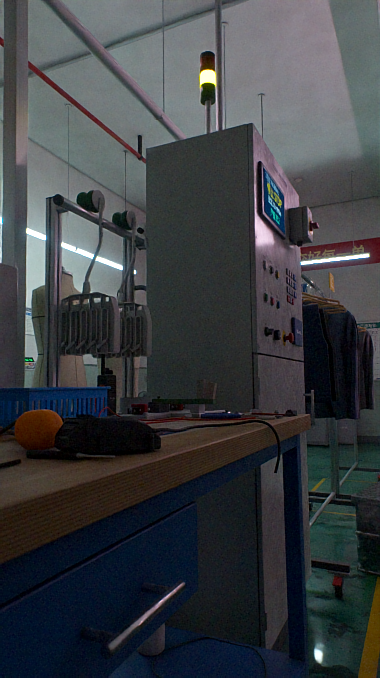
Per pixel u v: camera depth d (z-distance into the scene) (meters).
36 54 4.361
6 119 1.452
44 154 6.033
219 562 1.539
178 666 1.217
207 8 3.854
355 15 3.957
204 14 3.858
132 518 0.541
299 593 1.253
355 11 3.916
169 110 5.231
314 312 2.519
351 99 5.088
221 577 1.532
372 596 2.122
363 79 4.765
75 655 0.448
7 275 1.165
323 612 1.975
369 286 7.637
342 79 4.757
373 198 7.713
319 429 7.140
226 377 1.574
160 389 1.672
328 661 1.635
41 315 2.525
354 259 7.759
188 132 5.682
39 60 4.439
